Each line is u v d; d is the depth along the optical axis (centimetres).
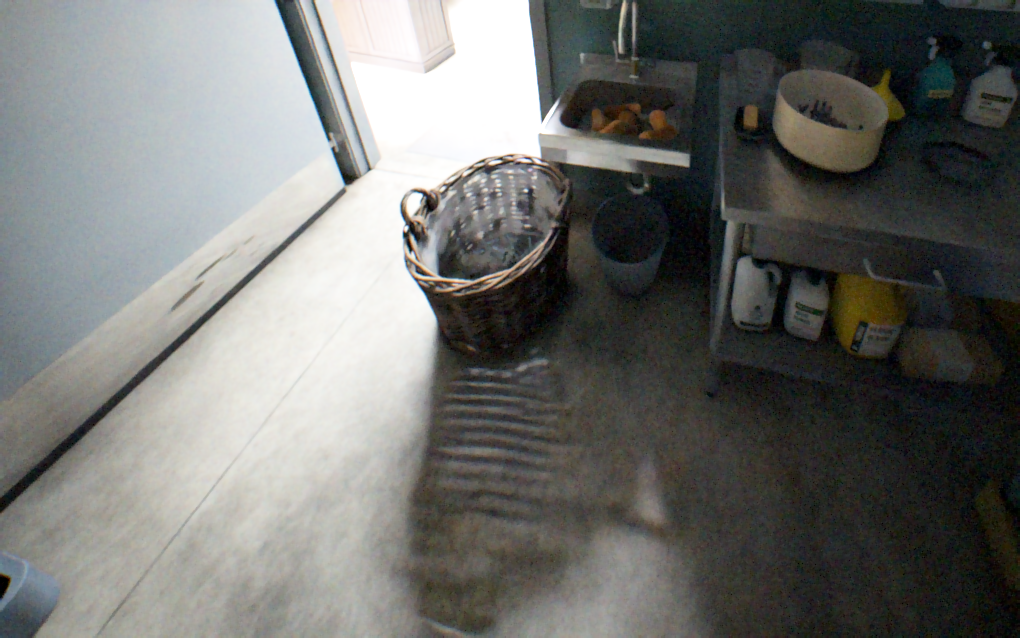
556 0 138.5
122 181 113.3
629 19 136.3
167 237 124.0
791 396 119.4
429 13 282.8
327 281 149.0
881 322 102.2
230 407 115.4
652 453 107.7
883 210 84.1
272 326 134.9
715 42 133.9
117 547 92.3
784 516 97.8
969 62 121.3
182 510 97.5
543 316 133.3
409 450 107.7
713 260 134.3
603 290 147.3
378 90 265.3
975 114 110.3
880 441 110.5
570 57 146.6
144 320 120.1
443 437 110.1
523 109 247.6
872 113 99.3
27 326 98.7
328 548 92.5
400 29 273.7
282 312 138.9
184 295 129.2
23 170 96.3
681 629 83.5
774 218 82.9
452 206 146.3
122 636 81.9
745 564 91.2
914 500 100.5
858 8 121.0
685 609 85.7
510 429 111.8
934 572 90.5
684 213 166.5
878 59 126.1
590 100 137.4
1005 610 86.1
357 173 193.6
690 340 132.6
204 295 134.7
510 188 159.2
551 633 82.9
